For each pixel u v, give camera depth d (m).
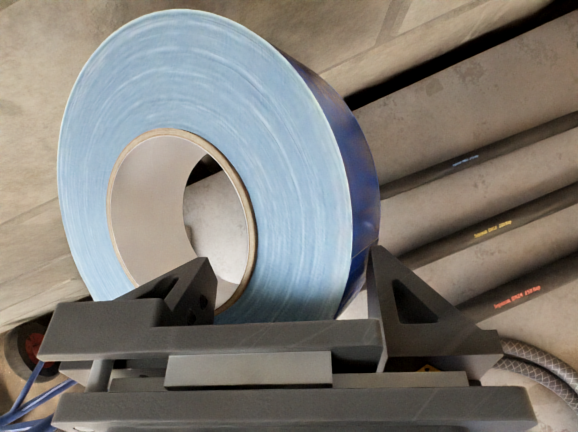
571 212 0.373
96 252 0.167
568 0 0.369
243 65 0.108
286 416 0.075
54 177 0.298
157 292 0.120
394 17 0.274
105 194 0.152
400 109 0.367
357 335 0.083
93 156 0.147
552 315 0.392
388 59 0.336
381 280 0.121
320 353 0.084
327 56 0.284
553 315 0.392
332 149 0.105
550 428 0.413
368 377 0.085
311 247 0.118
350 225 0.110
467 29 0.341
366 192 0.125
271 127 0.110
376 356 0.086
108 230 0.158
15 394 1.275
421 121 0.368
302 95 0.103
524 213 0.357
